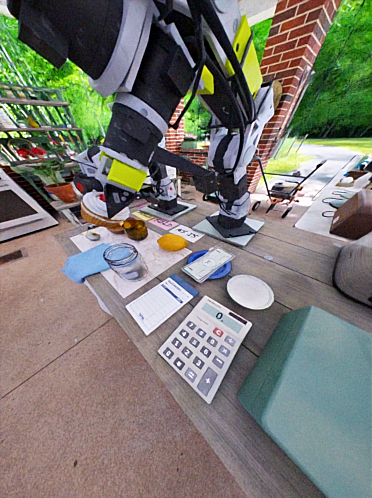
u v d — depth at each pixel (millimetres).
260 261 408
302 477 152
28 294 1120
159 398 653
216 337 250
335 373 161
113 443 561
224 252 418
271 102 207
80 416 618
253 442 170
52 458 539
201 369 217
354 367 164
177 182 1328
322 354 175
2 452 553
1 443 570
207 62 113
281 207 2236
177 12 107
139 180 126
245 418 185
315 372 162
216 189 236
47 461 534
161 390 673
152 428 586
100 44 90
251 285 336
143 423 597
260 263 401
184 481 495
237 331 252
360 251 327
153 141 153
